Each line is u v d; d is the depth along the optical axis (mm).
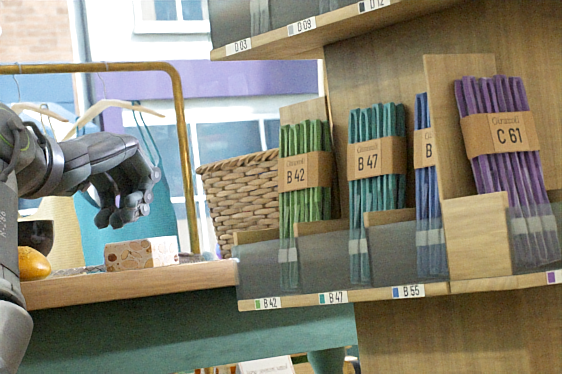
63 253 3166
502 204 1190
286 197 1486
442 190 1245
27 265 1584
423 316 1384
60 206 3168
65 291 1567
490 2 1300
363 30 1402
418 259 1331
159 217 3289
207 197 2114
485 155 1241
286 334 1766
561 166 1327
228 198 2069
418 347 1392
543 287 1301
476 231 1215
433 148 1322
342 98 1456
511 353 1299
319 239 1416
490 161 1243
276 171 1974
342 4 1332
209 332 1709
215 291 1719
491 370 1319
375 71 1415
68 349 1612
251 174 2015
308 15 1435
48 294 1556
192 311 1700
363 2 1302
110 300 1598
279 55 1503
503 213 1190
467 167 1262
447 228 1241
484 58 1285
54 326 1606
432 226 1320
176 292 1643
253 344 1740
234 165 2041
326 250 1419
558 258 1258
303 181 1461
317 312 1793
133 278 1612
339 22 1339
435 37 1348
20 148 1471
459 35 1324
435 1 1285
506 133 1256
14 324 1309
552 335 1301
